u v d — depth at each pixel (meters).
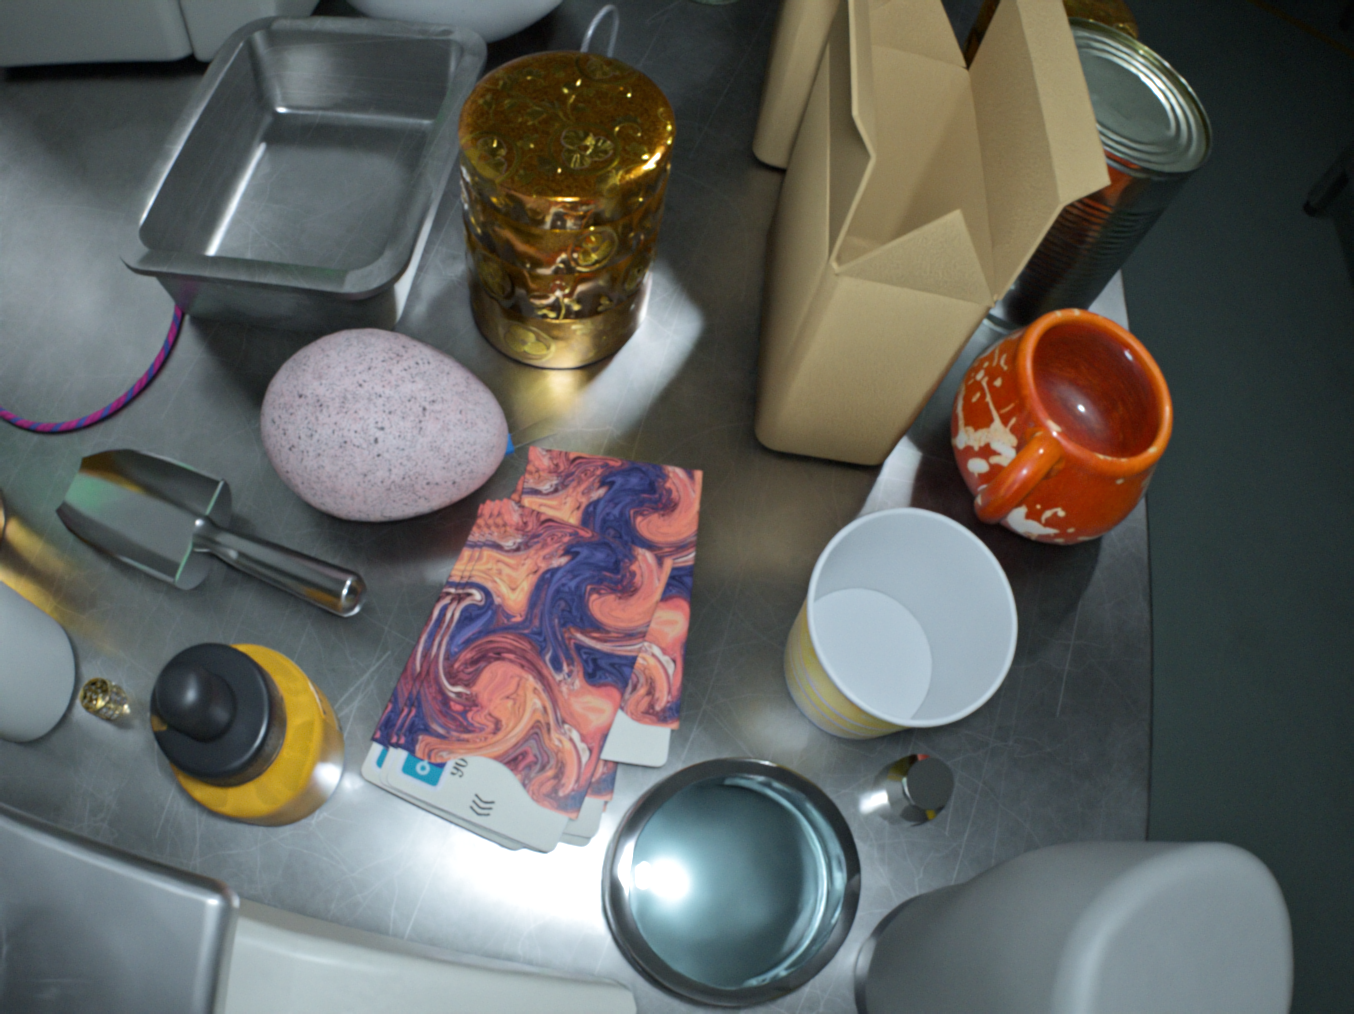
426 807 0.279
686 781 0.266
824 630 0.315
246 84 0.346
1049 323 0.301
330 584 0.284
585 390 0.346
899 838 0.299
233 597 0.304
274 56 0.350
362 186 0.365
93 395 0.324
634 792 0.296
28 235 0.347
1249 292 1.553
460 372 0.291
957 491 0.348
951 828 0.302
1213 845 0.165
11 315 0.332
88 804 0.271
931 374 0.285
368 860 0.279
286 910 0.253
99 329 0.334
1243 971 0.154
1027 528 0.314
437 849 0.283
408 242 0.302
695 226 0.378
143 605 0.298
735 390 0.352
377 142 0.375
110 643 0.292
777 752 0.306
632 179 0.269
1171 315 1.497
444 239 0.364
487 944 0.274
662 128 0.277
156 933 0.166
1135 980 0.153
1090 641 0.332
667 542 0.319
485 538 0.313
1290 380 1.489
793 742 0.308
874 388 0.296
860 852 0.296
